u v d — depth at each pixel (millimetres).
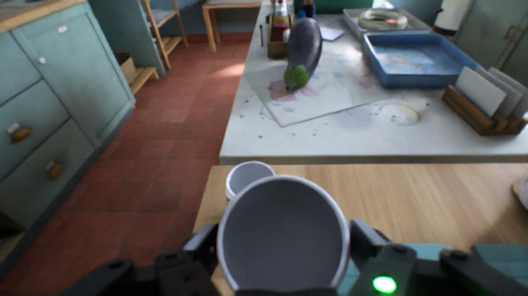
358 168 420
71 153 1408
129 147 1761
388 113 567
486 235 324
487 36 2081
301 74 614
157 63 2478
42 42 1249
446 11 2590
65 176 1368
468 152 465
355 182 398
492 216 344
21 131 1124
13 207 1104
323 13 1186
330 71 731
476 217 343
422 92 629
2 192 1061
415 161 478
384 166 421
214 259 128
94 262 1154
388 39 849
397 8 1091
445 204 361
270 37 863
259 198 168
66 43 1387
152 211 1354
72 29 1427
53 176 1280
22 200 1142
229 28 3157
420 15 2986
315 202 167
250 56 840
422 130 518
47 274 1123
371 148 483
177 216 1325
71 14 1412
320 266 167
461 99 542
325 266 164
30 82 1182
